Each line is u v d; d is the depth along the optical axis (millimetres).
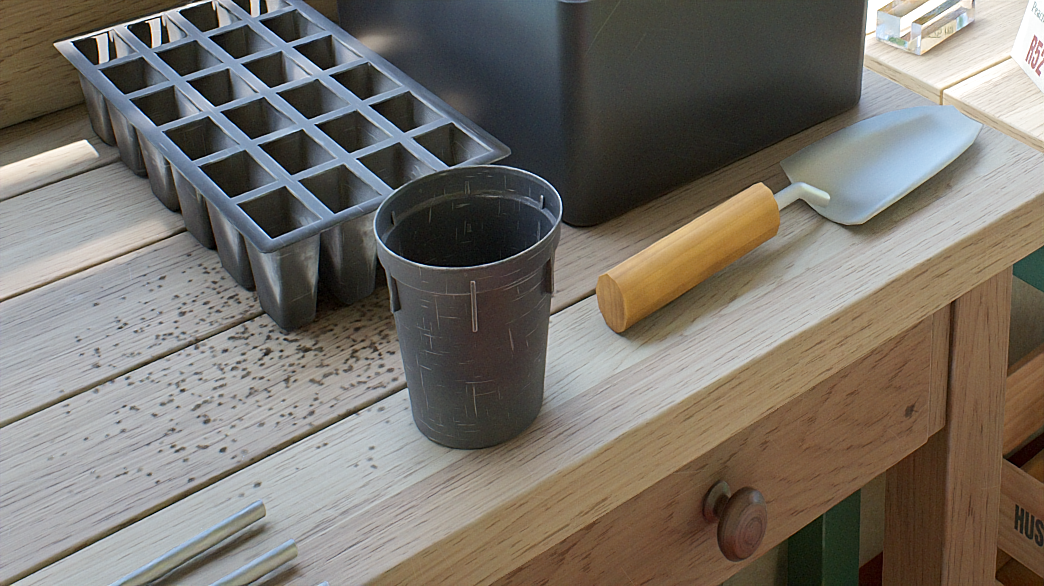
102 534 719
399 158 928
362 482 750
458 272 731
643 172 972
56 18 1069
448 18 1017
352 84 1019
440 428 770
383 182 885
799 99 1058
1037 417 1875
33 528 720
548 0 916
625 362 837
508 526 743
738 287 902
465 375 755
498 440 775
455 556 724
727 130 1016
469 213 818
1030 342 2062
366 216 869
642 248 938
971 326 1028
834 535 1708
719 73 997
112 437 778
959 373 1030
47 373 823
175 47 1043
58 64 1077
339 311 876
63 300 883
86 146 1041
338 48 1057
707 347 850
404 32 1071
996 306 1043
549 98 940
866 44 1481
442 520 728
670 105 974
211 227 925
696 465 869
